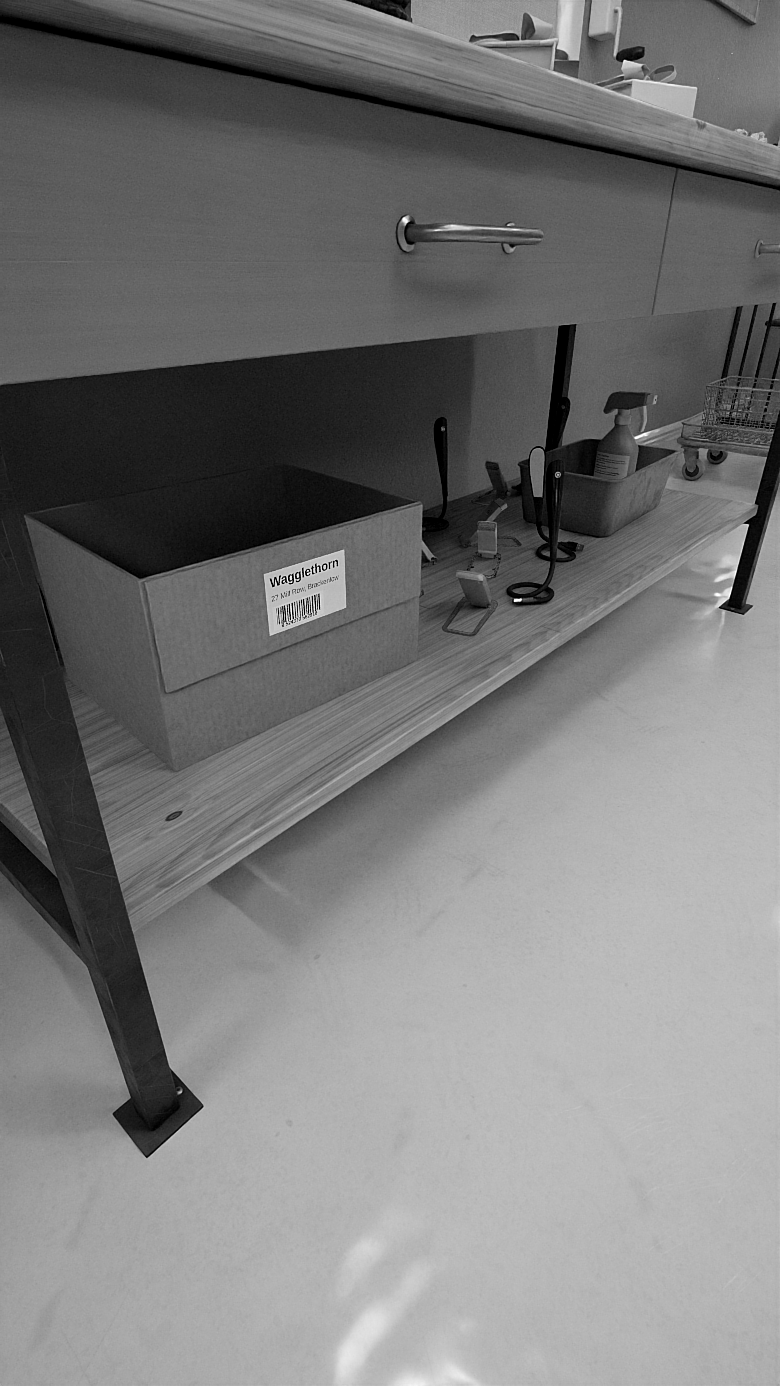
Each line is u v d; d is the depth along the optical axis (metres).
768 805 1.018
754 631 1.503
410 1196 0.591
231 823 0.634
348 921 0.839
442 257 0.528
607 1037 0.713
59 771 0.435
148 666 0.648
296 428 1.444
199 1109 0.650
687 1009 0.739
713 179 0.801
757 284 1.005
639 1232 0.569
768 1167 0.609
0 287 0.325
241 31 0.337
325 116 0.417
